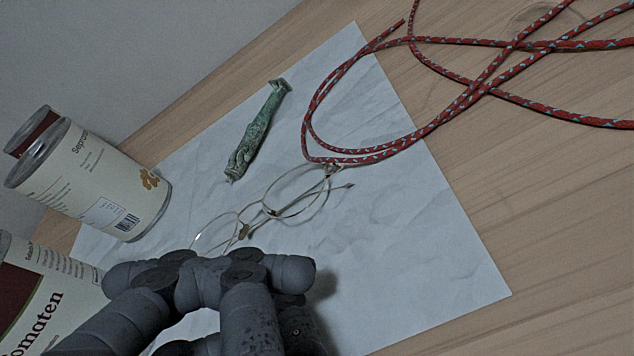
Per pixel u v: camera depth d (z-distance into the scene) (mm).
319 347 152
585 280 138
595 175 157
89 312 230
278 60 411
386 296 179
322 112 301
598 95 176
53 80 499
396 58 286
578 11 211
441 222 185
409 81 261
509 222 166
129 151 530
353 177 238
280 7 477
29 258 216
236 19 479
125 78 511
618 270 135
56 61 482
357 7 373
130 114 551
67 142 302
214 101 452
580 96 181
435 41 265
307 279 146
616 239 140
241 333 108
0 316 197
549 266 148
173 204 360
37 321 209
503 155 187
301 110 322
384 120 252
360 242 206
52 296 216
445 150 209
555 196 161
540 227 158
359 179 234
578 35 202
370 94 278
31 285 209
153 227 357
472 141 202
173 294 136
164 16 464
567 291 140
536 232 157
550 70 199
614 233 142
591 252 142
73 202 314
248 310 117
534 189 168
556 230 154
